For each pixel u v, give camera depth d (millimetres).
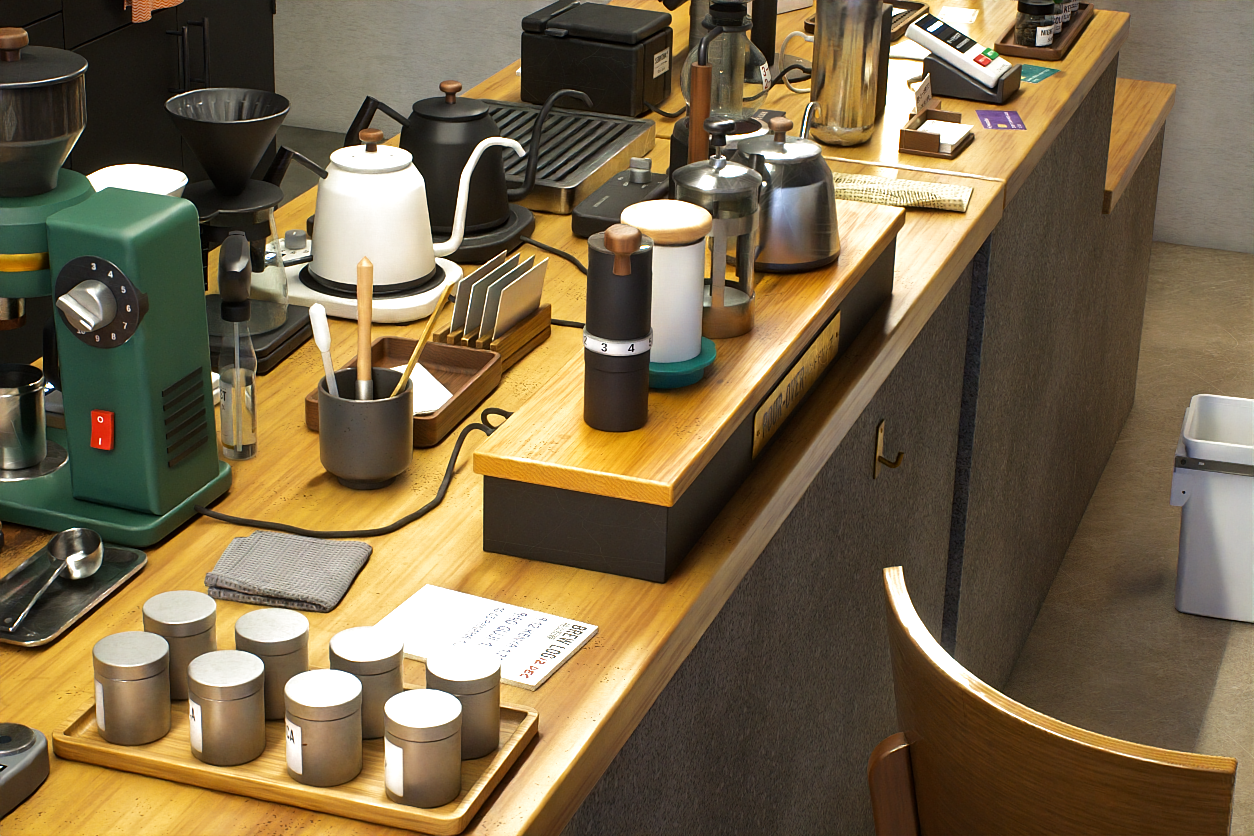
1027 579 3798
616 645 1908
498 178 2718
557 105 3232
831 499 2526
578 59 3197
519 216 2774
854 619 2724
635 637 1920
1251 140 5543
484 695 1720
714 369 2187
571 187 2839
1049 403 3733
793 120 3235
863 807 2937
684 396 2128
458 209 2588
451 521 2100
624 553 2006
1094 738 1881
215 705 1699
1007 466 3447
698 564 2040
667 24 3248
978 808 2006
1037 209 3352
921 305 2652
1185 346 5083
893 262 2632
